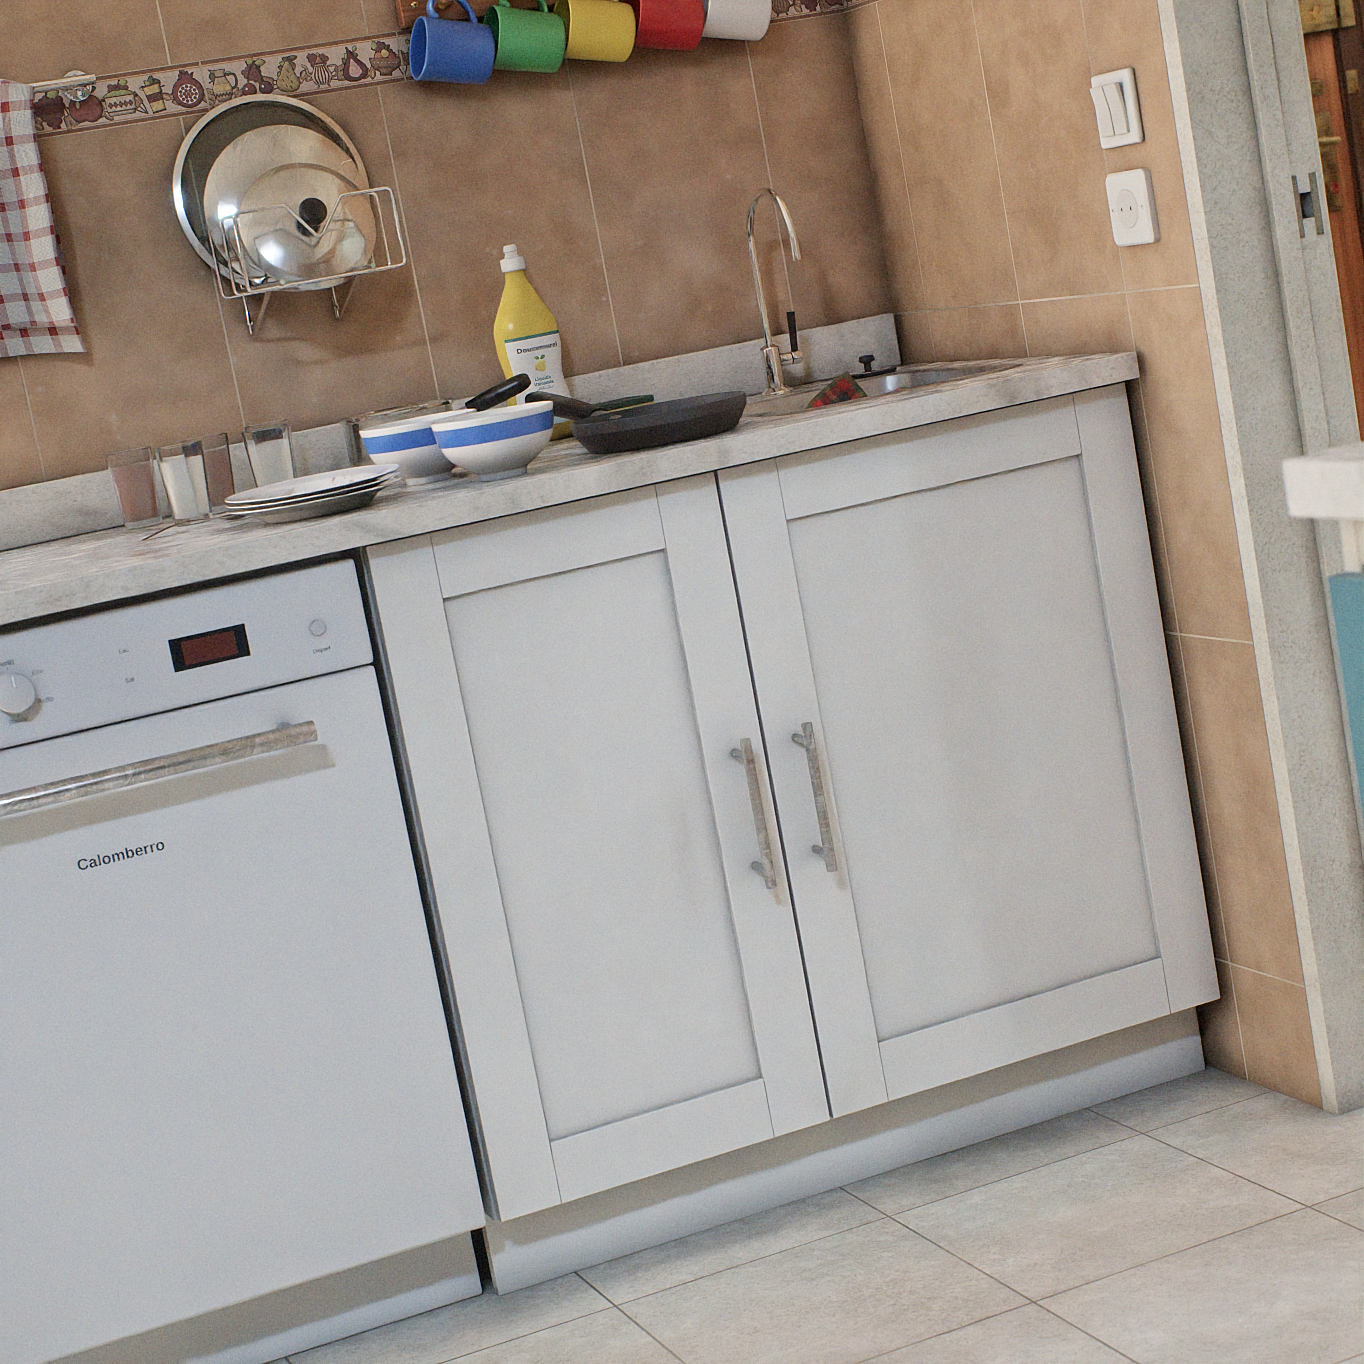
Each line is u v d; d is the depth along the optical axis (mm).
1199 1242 2849
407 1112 2926
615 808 2999
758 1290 2937
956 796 3152
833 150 3658
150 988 2813
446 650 2905
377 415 3265
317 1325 3001
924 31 3458
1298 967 3145
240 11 3354
